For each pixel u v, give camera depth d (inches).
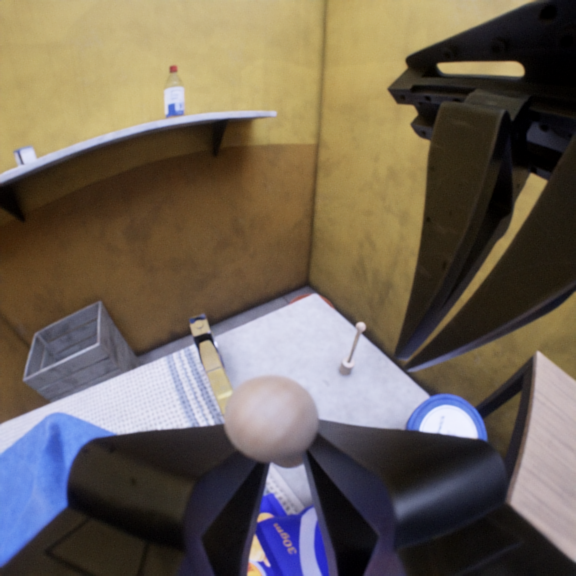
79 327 33.42
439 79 1.99
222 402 8.60
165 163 31.91
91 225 28.66
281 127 40.09
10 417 15.25
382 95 28.57
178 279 47.04
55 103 13.58
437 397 8.47
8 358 19.54
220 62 24.71
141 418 10.00
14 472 4.36
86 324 34.34
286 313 17.66
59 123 15.70
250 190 45.62
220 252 50.09
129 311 42.65
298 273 69.48
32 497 3.82
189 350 14.23
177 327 53.60
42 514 3.57
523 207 18.74
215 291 55.18
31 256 22.08
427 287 2.06
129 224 33.81
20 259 20.57
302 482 8.52
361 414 11.52
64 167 20.05
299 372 13.74
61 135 16.95
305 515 5.10
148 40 15.86
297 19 23.65
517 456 7.14
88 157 22.13
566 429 6.70
